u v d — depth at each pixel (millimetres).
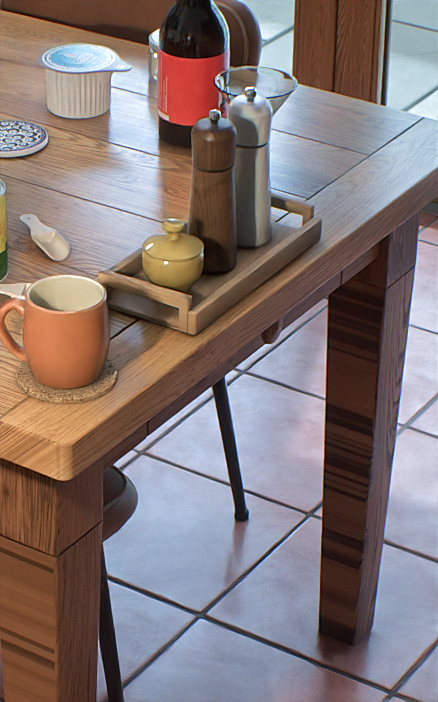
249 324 2196
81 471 1999
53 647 2191
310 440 3392
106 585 2525
